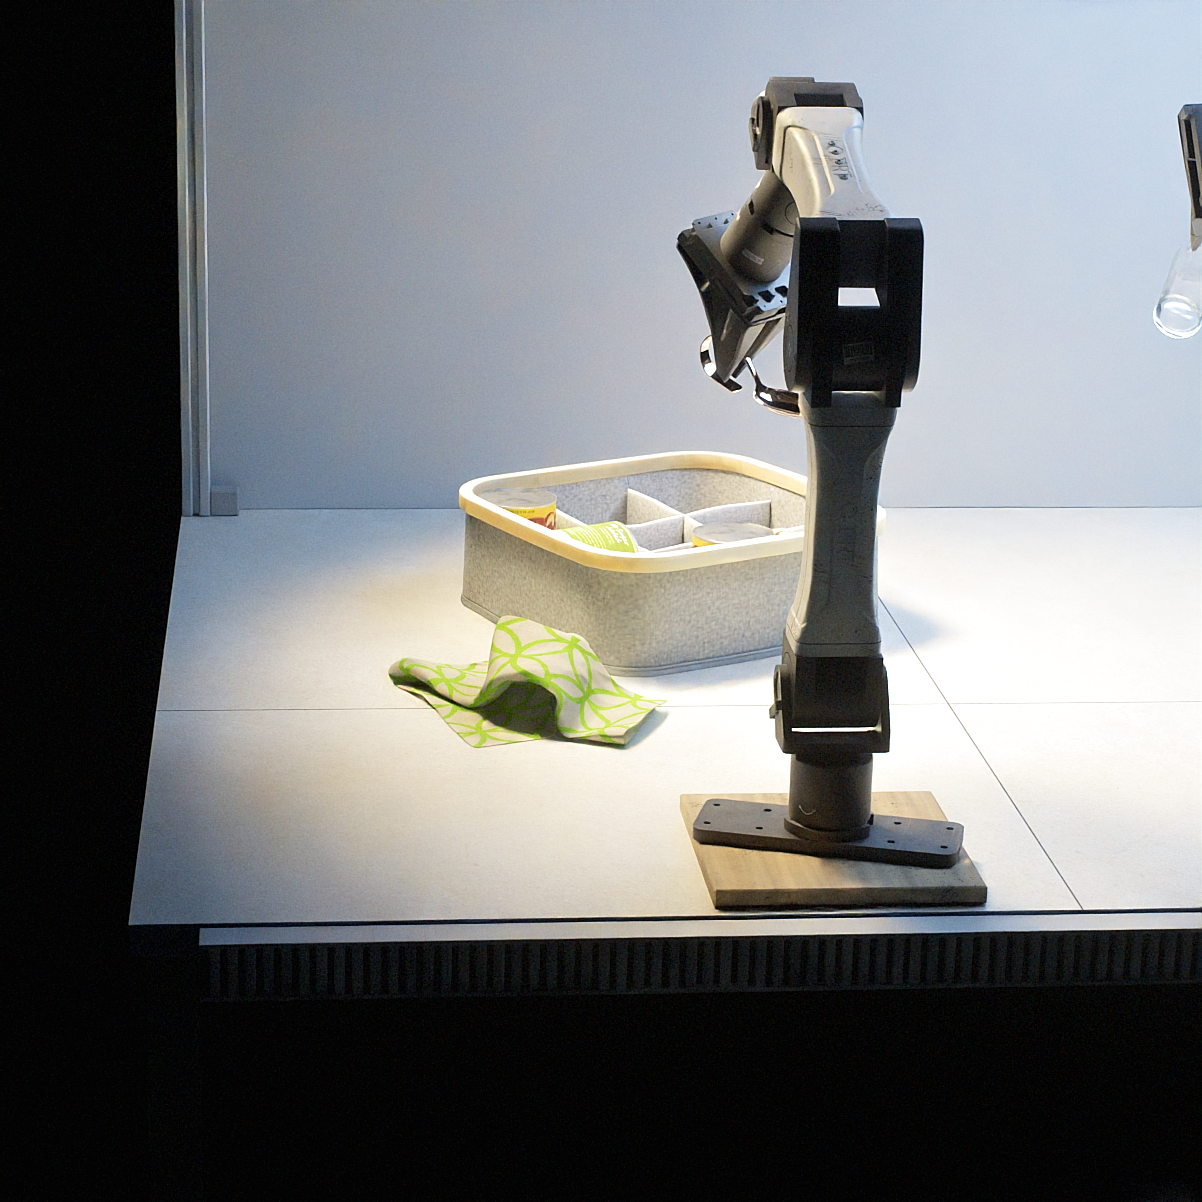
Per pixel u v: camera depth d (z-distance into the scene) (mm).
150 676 3456
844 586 2208
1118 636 2845
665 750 2504
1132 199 3210
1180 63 3173
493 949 2125
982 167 3184
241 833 2298
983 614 2904
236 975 2110
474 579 2862
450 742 2510
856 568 2204
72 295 3322
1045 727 2584
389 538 3114
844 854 2242
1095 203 3207
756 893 2177
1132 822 2368
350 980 2123
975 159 3181
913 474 3274
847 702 2238
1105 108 3179
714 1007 3635
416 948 2121
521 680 2538
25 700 3452
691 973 2144
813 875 2205
